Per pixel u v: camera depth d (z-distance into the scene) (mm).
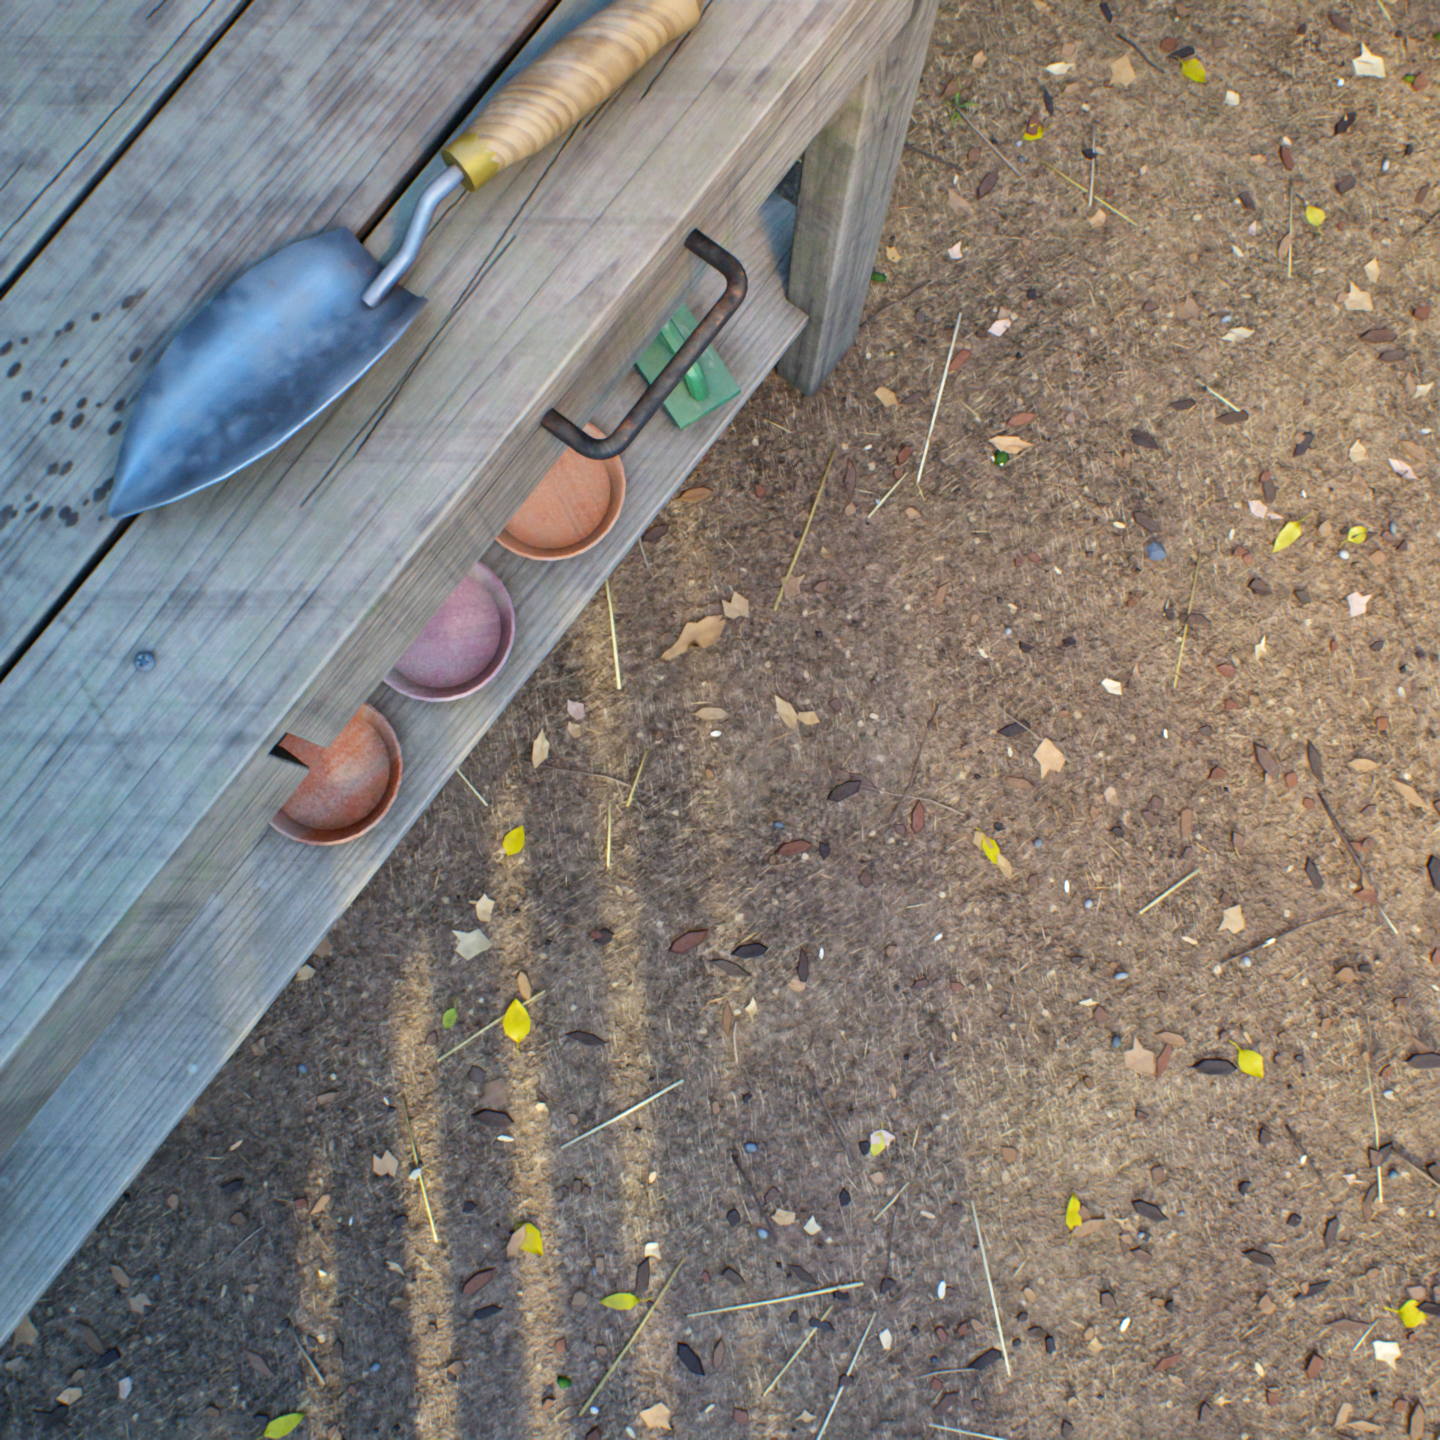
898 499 1591
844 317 1461
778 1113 1529
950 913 1549
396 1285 1512
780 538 1587
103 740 702
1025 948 1546
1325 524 1586
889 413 1600
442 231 726
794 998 1540
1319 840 1557
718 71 734
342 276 719
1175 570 1584
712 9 737
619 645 1575
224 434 701
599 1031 1537
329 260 718
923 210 1622
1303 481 1594
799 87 751
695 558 1584
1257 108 1634
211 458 695
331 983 1540
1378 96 1636
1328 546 1587
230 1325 1508
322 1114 1528
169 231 725
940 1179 1523
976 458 1595
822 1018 1538
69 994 702
